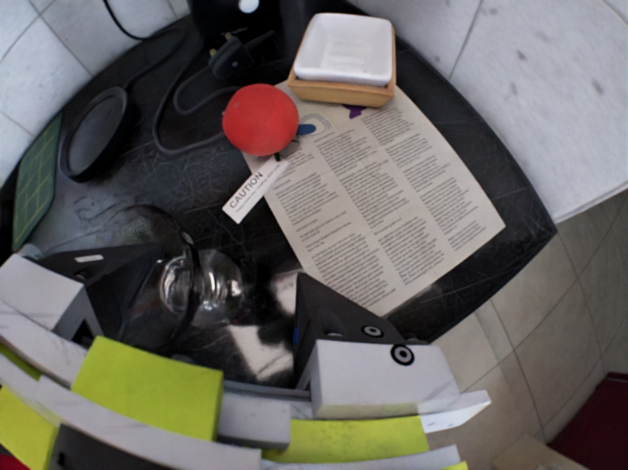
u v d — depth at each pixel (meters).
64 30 0.192
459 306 0.199
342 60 0.239
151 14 0.293
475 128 0.240
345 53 0.244
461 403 0.069
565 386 0.833
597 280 0.955
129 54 0.321
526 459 0.625
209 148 0.248
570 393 0.815
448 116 0.245
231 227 0.226
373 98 0.222
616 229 1.013
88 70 0.299
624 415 0.409
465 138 0.237
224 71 0.261
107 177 0.251
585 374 0.827
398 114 0.245
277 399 0.066
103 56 0.299
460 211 0.218
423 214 0.219
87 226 0.237
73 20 0.191
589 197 0.154
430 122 0.242
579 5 0.066
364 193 0.226
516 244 0.208
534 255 0.205
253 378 0.193
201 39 0.288
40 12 0.122
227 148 0.246
